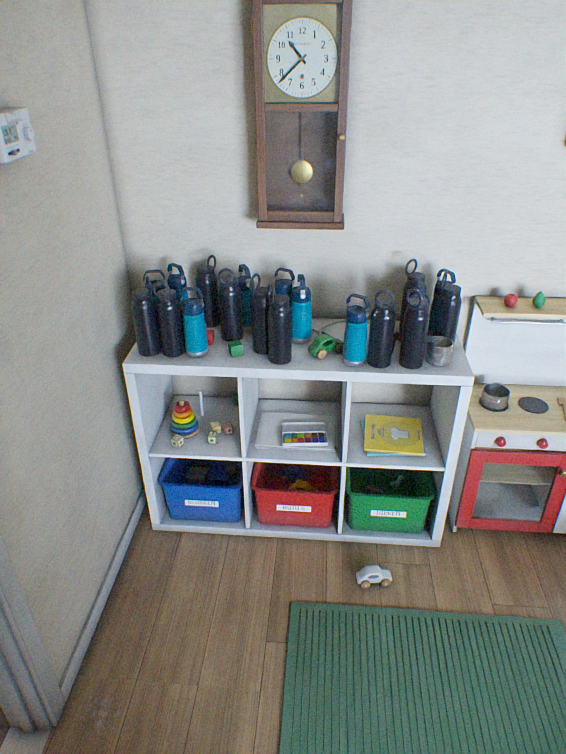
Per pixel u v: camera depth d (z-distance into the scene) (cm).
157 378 208.4
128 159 185.4
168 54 168.2
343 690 166.5
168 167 185.6
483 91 166.3
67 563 165.0
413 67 164.6
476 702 163.3
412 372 175.0
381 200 185.3
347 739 154.9
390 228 189.9
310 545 214.2
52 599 156.4
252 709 162.8
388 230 190.3
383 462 195.6
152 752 153.3
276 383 226.7
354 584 199.0
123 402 206.4
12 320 131.3
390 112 171.3
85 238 169.0
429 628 183.5
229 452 200.9
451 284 179.3
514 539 215.8
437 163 177.8
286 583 199.6
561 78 162.8
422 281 185.2
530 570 203.5
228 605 192.2
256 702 164.5
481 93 166.6
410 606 191.3
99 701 165.1
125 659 176.0
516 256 191.3
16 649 138.4
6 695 148.1
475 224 186.8
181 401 205.0
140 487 229.6
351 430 211.3
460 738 155.0
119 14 163.9
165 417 219.4
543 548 212.0
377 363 176.2
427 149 175.9
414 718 159.6
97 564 187.6
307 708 162.2
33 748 154.4
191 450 202.1
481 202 182.9
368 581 196.5
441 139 174.1
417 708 162.0
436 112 170.3
